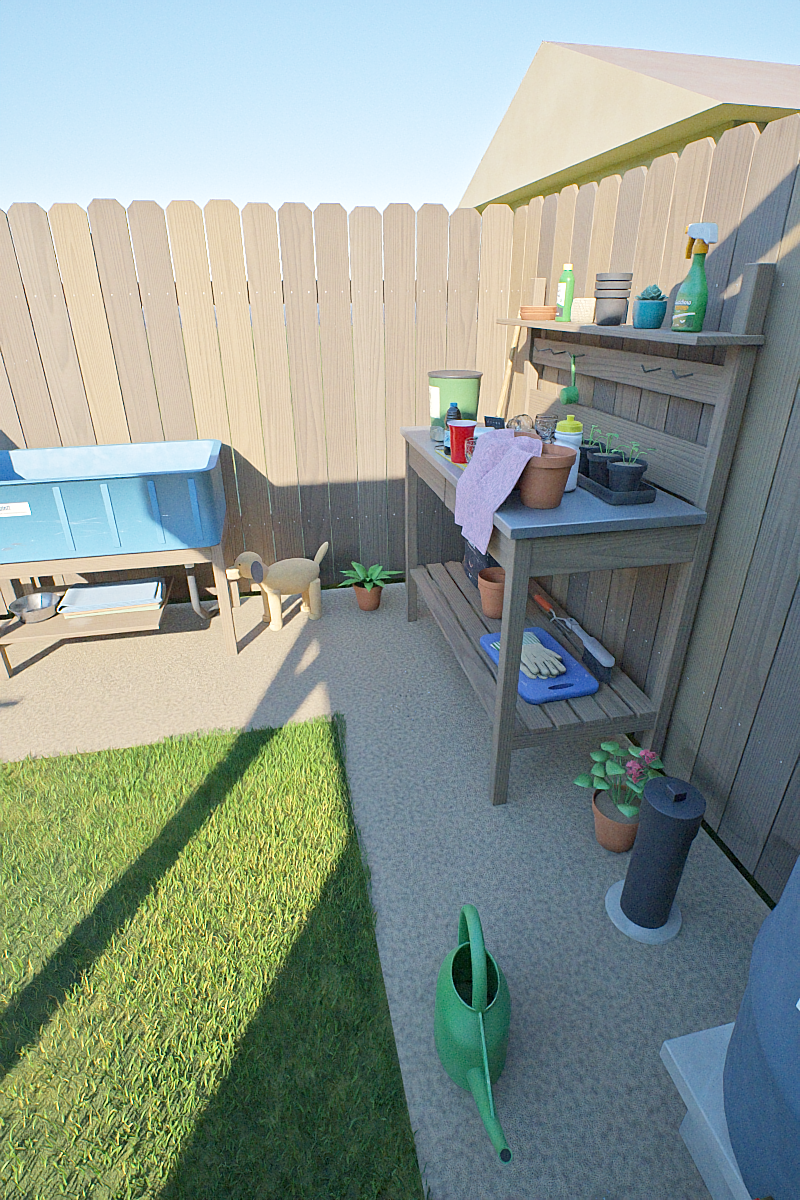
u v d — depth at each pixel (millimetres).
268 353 2597
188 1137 1082
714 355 1492
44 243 2266
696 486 1534
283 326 2562
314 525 2982
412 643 2655
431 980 1340
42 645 2659
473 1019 1092
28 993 1312
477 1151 1062
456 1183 1022
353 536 3049
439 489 2058
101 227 2281
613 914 1472
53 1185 1017
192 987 1327
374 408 2791
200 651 2606
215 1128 1094
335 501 2949
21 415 2507
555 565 1479
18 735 2106
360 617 2874
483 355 2784
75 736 2101
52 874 1592
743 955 1380
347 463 2879
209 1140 1078
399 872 1597
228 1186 1017
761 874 1505
